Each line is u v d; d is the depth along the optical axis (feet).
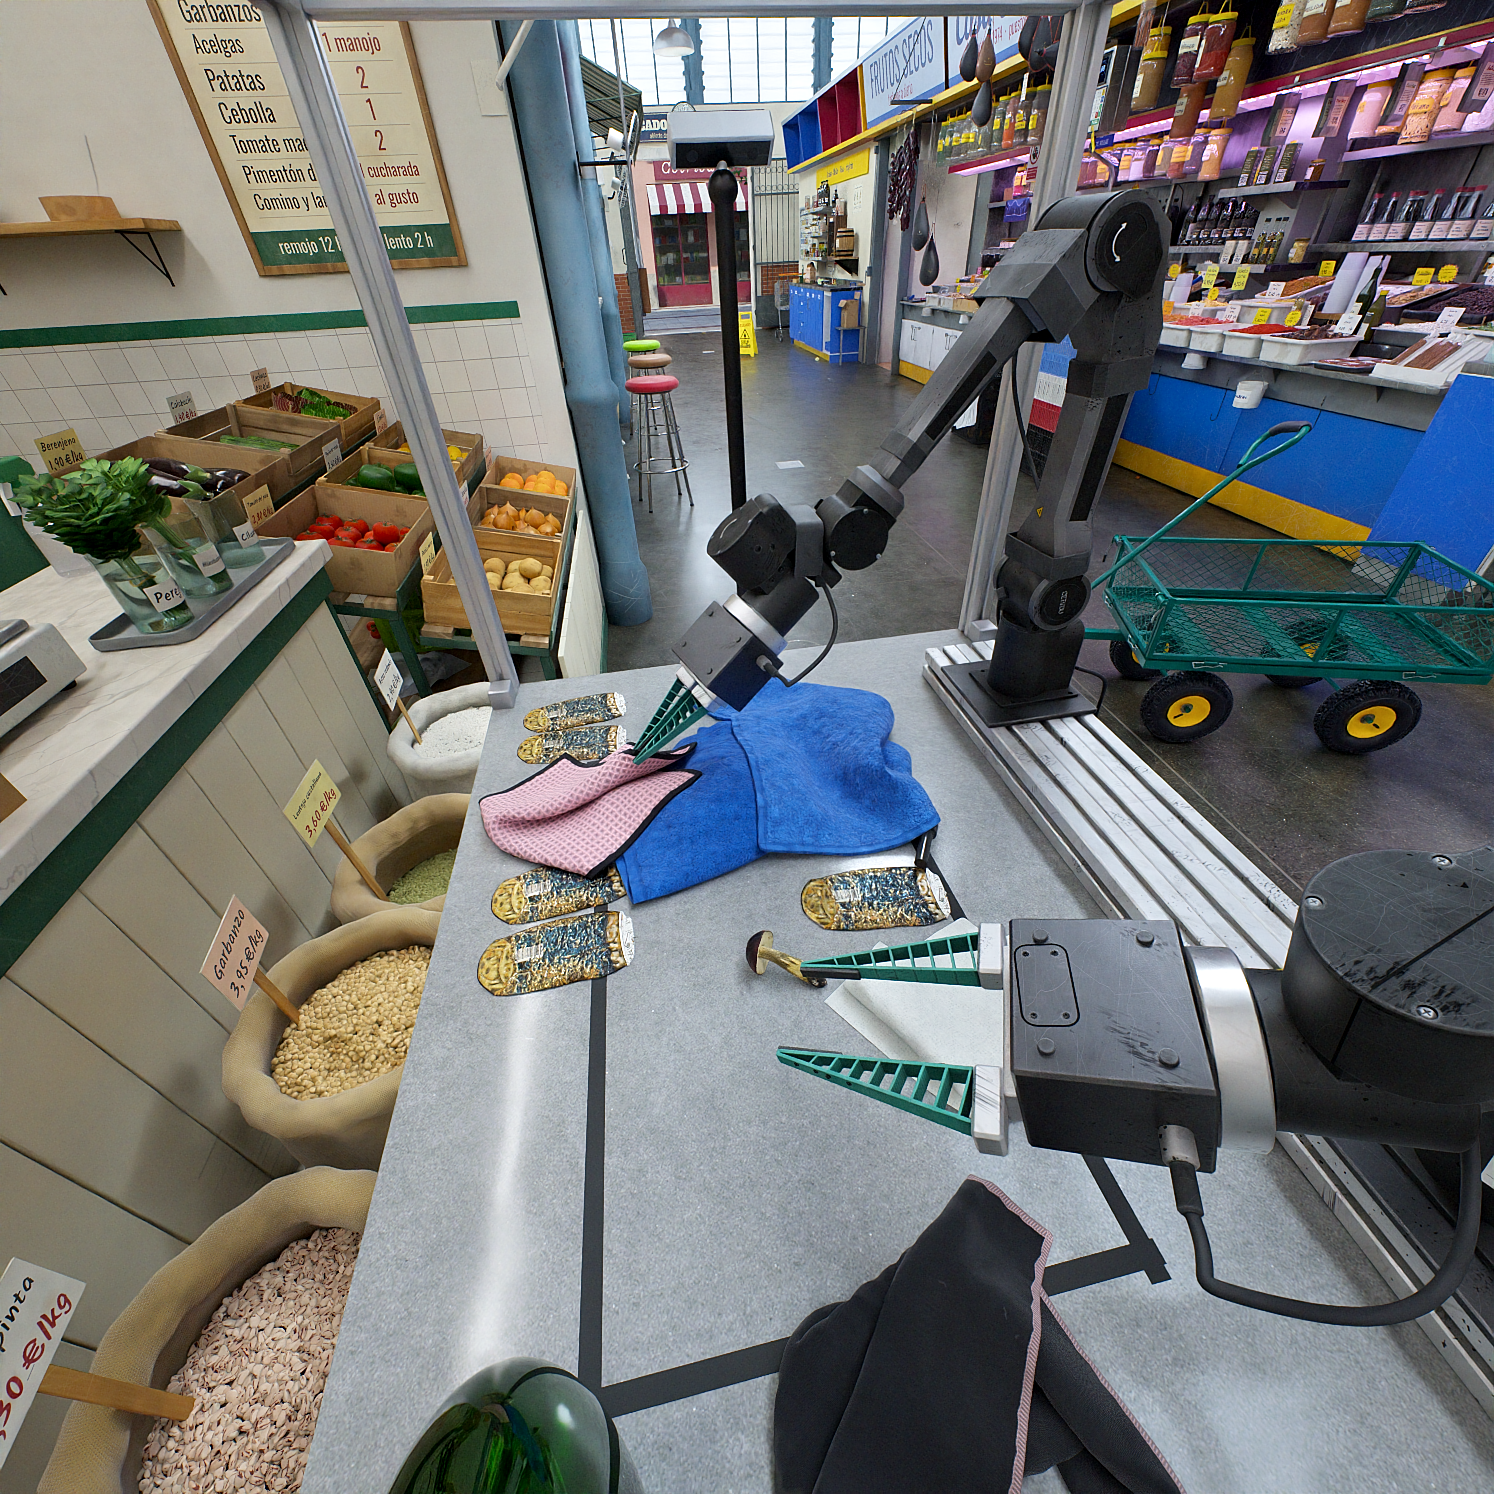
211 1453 2.195
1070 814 1.928
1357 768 6.706
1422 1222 1.097
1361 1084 0.687
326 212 6.782
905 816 2.043
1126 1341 1.106
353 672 5.045
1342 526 10.705
